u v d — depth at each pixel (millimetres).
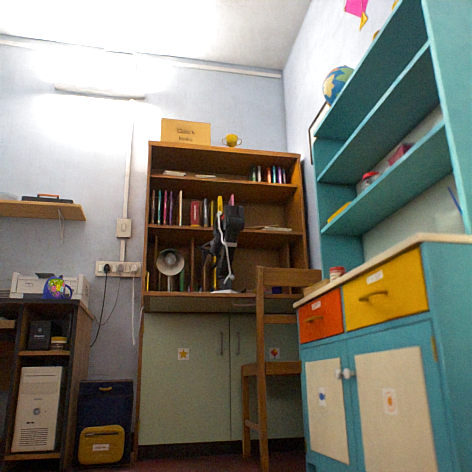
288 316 1913
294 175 2766
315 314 1534
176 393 2151
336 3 2321
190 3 2720
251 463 1915
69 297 2106
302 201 2628
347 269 1828
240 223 1867
